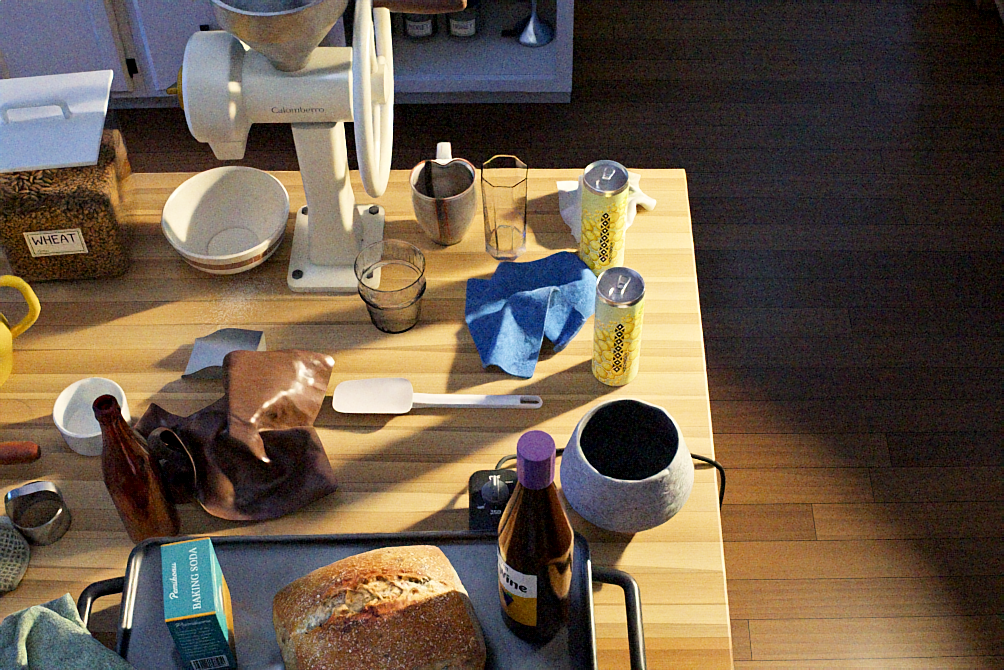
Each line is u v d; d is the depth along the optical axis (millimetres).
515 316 1721
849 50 3484
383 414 1661
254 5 1562
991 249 3040
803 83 3402
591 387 1682
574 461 1482
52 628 1387
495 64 3247
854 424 2743
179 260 1826
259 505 1577
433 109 3357
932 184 3172
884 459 2688
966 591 2498
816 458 2693
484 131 3303
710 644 1462
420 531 1557
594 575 1448
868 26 3547
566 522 1277
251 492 1589
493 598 1438
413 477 1603
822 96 3371
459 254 1824
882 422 2745
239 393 1586
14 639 1381
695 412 1656
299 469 1589
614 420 1560
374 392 1671
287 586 1381
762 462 2690
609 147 3261
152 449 1580
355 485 1597
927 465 2677
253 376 1617
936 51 3482
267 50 1497
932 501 2624
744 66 3445
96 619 1489
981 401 2773
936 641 2435
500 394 1678
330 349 1726
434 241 1833
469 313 1750
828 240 3062
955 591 2499
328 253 1784
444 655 1318
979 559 2540
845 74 3424
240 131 1597
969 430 2728
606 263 1771
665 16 3577
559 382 1688
